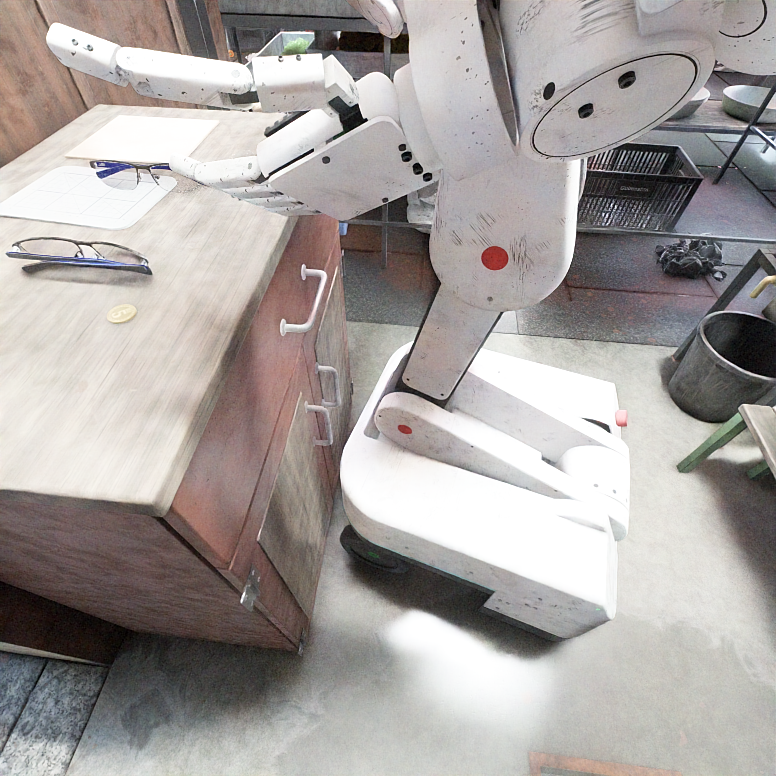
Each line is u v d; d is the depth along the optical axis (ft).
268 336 1.601
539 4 0.550
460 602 3.359
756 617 3.315
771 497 3.958
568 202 1.293
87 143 2.026
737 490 3.999
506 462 2.521
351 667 3.078
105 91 2.528
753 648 3.182
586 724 2.887
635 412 4.565
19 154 2.030
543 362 5.015
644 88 0.569
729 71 12.359
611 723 2.892
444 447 2.646
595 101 0.580
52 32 0.577
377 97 0.655
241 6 3.968
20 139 2.028
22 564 1.688
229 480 1.353
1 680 3.004
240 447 1.421
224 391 1.256
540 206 1.327
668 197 6.850
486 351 3.393
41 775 2.694
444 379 2.369
